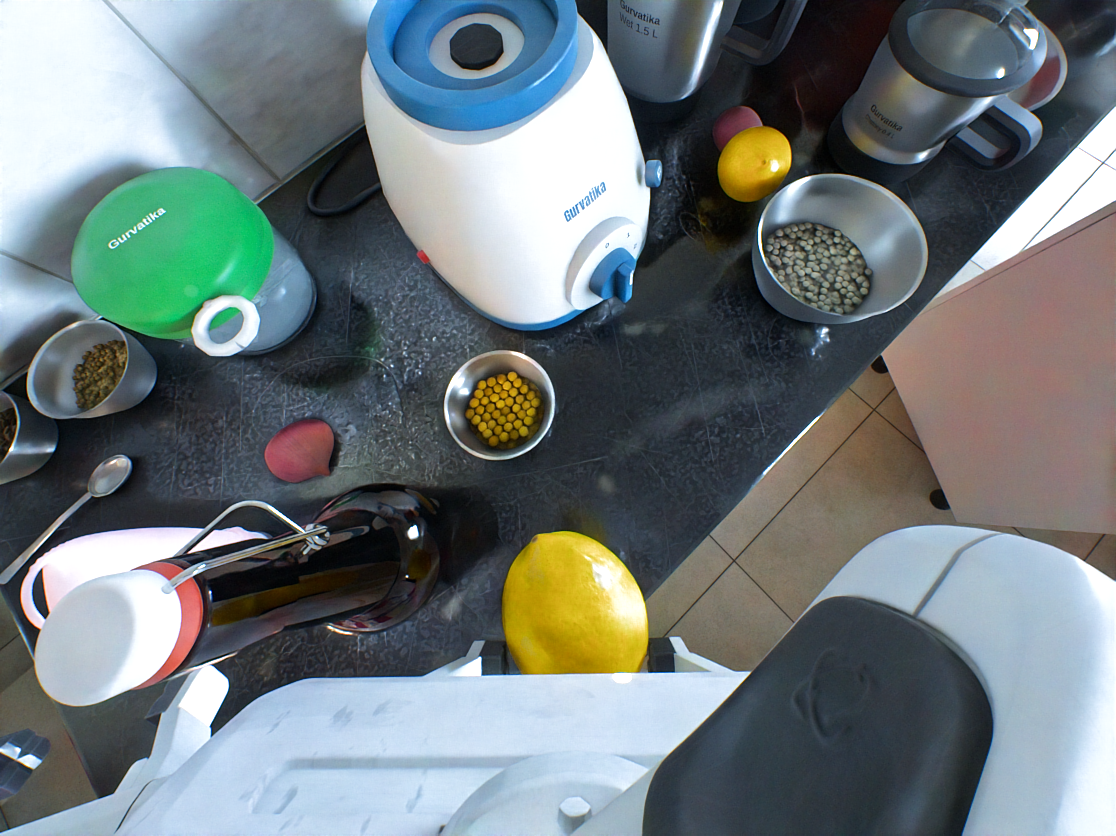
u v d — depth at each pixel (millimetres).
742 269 392
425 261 354
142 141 345
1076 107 418
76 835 123
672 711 113
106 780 312
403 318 397
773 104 439
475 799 78
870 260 368
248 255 308
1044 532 1092
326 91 414
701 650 1064
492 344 386
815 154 420
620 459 353
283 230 430
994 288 818
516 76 227
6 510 369
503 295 315
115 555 237
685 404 362
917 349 1020
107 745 318
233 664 328
